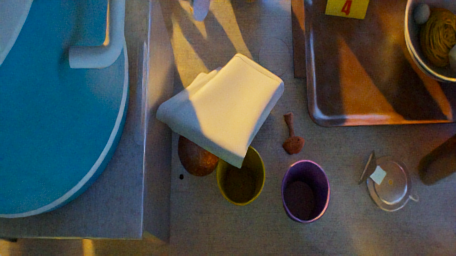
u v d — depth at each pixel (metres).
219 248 0.873
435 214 0.873
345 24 0.930
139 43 0.647
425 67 0.842
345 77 0.914
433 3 0.913
